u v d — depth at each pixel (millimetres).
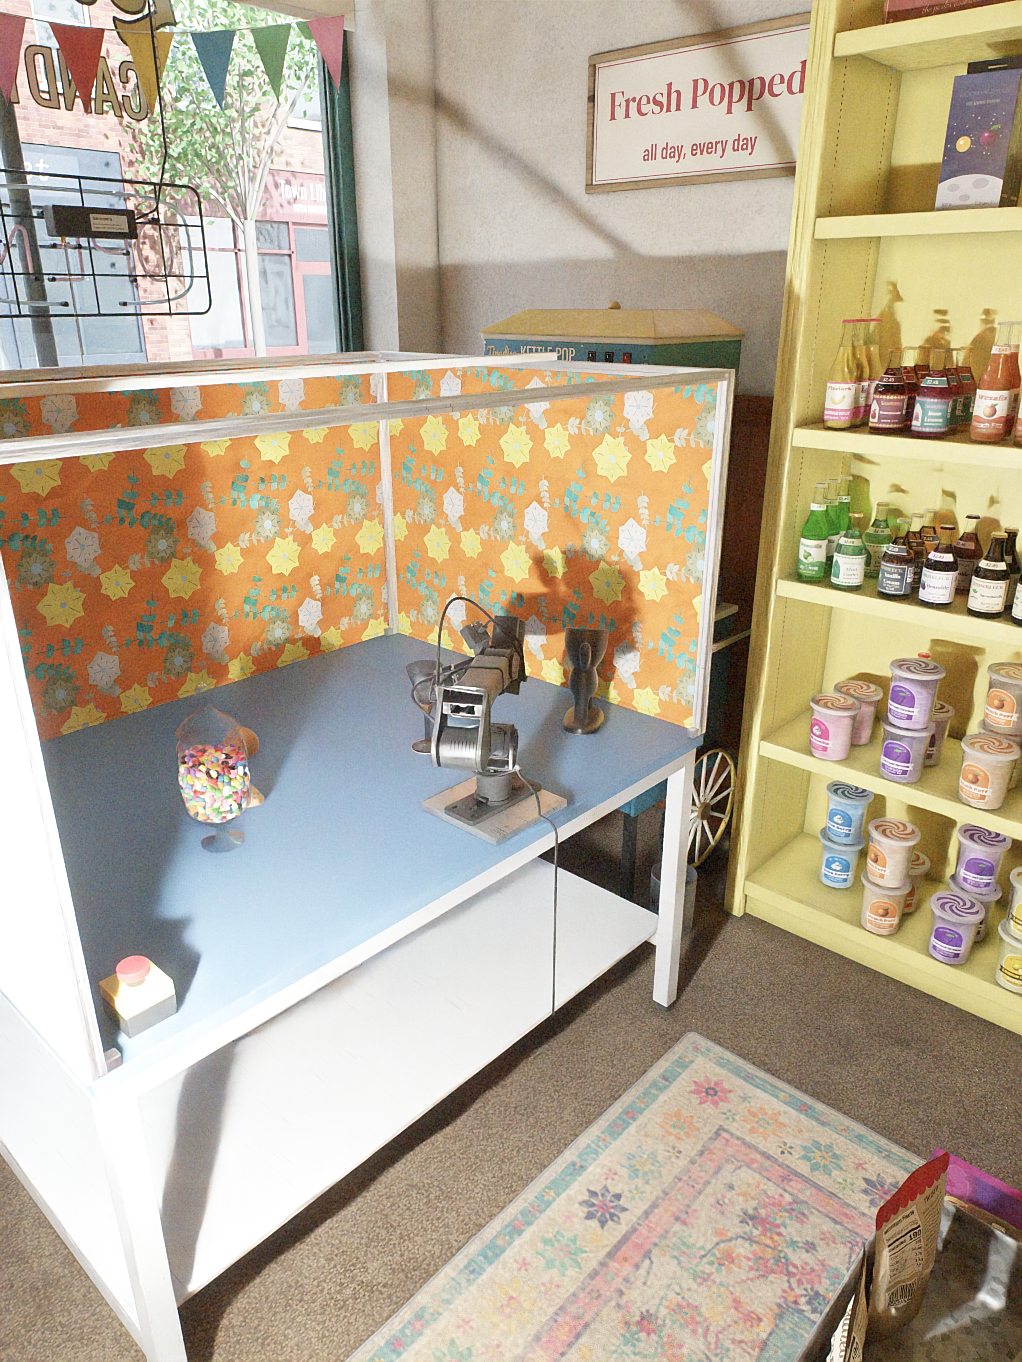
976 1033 2264
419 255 3215
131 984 1231
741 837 2611
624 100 2655
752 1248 1746
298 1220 1807
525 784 1806
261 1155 1663
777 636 2412
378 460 2517
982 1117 2032
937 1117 2032
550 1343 1588
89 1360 1569
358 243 3240
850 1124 2008
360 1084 1812
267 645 2407
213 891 1525
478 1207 1832
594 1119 2028
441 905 1575
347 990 2058
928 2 1838
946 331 2240
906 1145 1965
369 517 2543
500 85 2921
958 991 2335
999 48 1945
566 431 2102
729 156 2502
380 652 2551
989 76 1782
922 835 2633
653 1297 1661
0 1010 2001
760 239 2516
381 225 3145
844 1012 2331
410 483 2495
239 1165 1643
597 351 2289
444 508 2434
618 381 1552
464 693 1513
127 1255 1309
